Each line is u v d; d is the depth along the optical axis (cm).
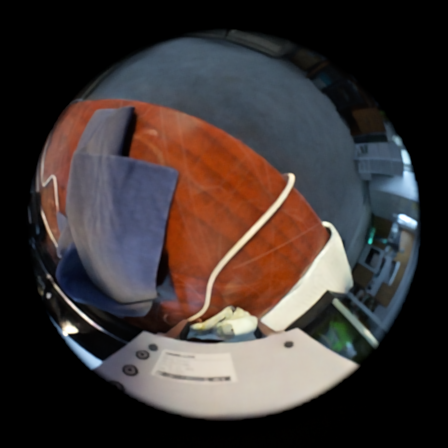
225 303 9.5
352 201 95.3
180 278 7.7
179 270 7.5
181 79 31.8
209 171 6.0
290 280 10.3
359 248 162.6
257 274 8.9
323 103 46.5
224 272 8.2
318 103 47.2
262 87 42.1
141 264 5.3
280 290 10.5
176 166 5.5
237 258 8.0
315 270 10.4
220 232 7.1
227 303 9.5
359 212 110.5
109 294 5.4
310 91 40.8
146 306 6.4
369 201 118.3
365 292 118.7
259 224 6.8
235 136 55.4
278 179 6.8
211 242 7.2
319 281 12.1
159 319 9.2
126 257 5.1
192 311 9.2
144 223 5.9
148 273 5.2
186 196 6.1
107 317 7.2
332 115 52.6
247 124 53.5
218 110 47.8
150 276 5.2
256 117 52.3
